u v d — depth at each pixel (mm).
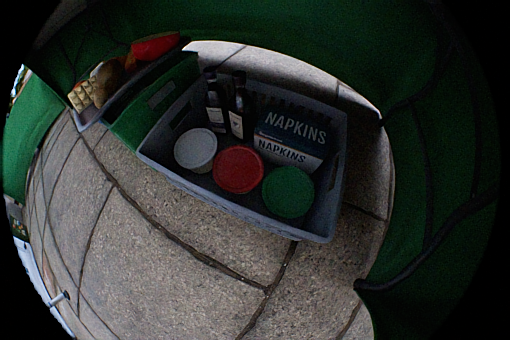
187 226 361
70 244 261
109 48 565
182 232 353
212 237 352
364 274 289
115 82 242
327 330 215
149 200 386
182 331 215
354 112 555
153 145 300
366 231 348
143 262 304
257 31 539
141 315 216
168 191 401
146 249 323
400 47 250
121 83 286
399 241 233
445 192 138
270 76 635
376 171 434
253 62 696
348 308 244
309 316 249
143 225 353
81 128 192
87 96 212
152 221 364
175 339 193
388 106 482
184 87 367
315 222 280
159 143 318
